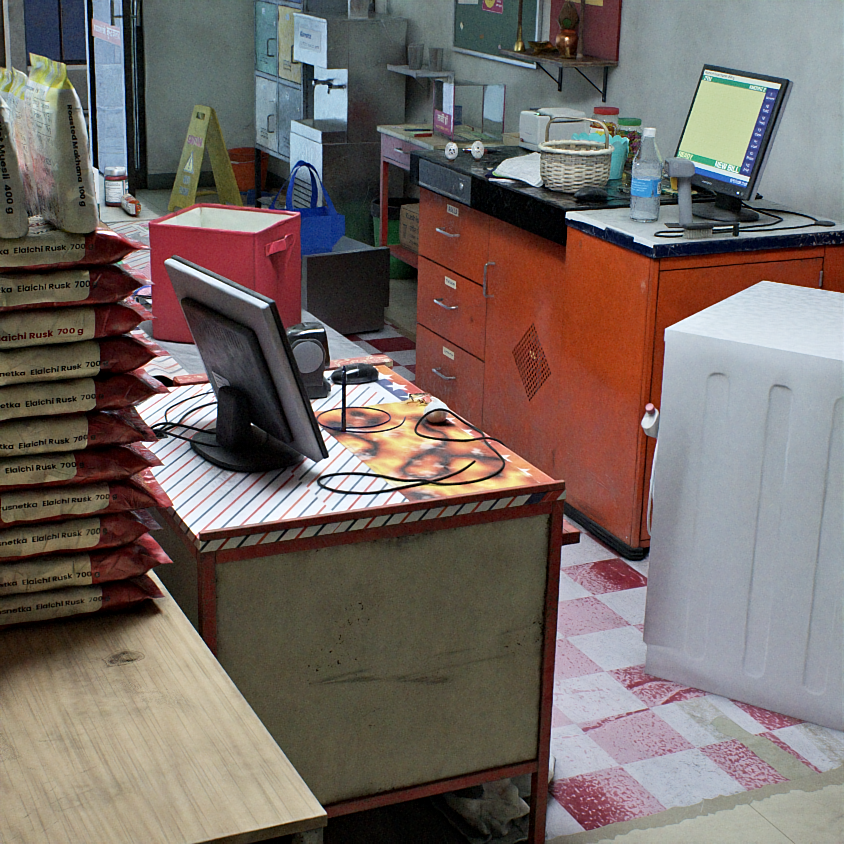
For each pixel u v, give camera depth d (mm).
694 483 3721
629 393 4502
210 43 9828
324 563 2725
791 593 3656
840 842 3241
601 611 4265
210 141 9271
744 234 4453
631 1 6089
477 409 5495
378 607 2796
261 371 2830
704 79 4766
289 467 2946
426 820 3287
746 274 4455
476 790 3211
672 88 5903
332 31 7660
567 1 6496
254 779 2085
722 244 4384
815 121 5176
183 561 2756
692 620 3821
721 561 3734
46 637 2461
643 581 4457
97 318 2380
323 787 2863
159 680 2338
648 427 3762
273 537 2660
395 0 8068
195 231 3685
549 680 2993
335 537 2709
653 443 4497
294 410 2832
